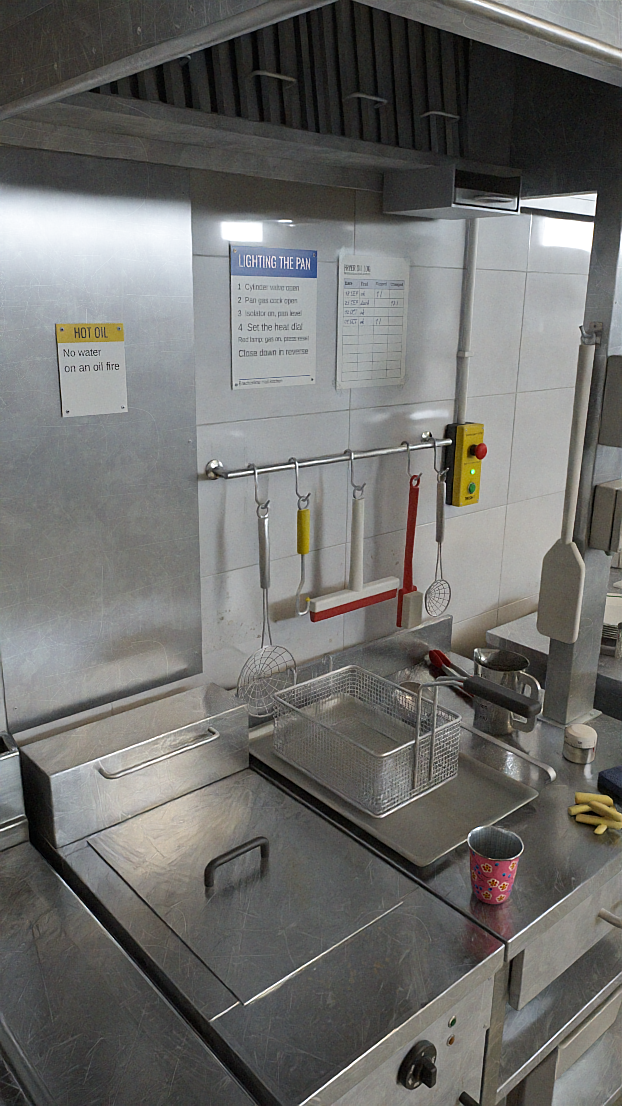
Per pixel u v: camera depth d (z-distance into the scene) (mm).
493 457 2202
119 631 1561
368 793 1477
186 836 1421
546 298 2194
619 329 1590
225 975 1133
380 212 1750
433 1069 1104
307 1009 1085
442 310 1943
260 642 1806
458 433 2021
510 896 1296
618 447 1688
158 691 1656
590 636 1793
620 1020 1917
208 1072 996
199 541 1638
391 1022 1068
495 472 2222
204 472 1608
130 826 1446
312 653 1921
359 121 1520
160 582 1596
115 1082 981
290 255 1619
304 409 1737
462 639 2299
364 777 1478
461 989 1145
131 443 1488
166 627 1630
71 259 1341
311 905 1265
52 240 1315
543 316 2204
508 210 1726
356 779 1602
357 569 1800
